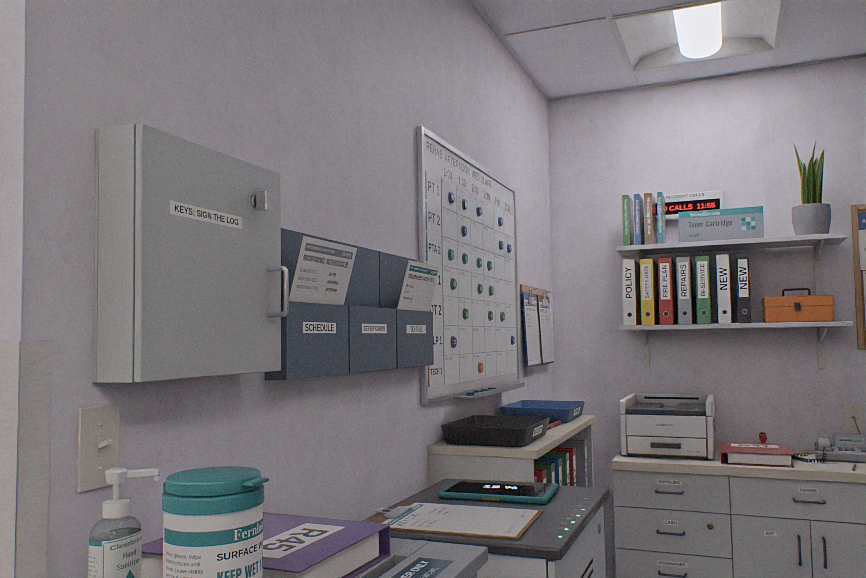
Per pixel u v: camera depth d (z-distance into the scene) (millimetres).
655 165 3576
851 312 3242
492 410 2743
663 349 3523
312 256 1458
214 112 1305
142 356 1013
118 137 1041
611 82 3548
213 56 1309
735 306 3415
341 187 1725
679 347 3497
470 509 1593
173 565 887
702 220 3323
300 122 1569
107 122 1079
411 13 2154
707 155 3491
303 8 1597
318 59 1648
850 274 3250
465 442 2137
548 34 2974
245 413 1357
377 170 1907
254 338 1250
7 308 948
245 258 1235
